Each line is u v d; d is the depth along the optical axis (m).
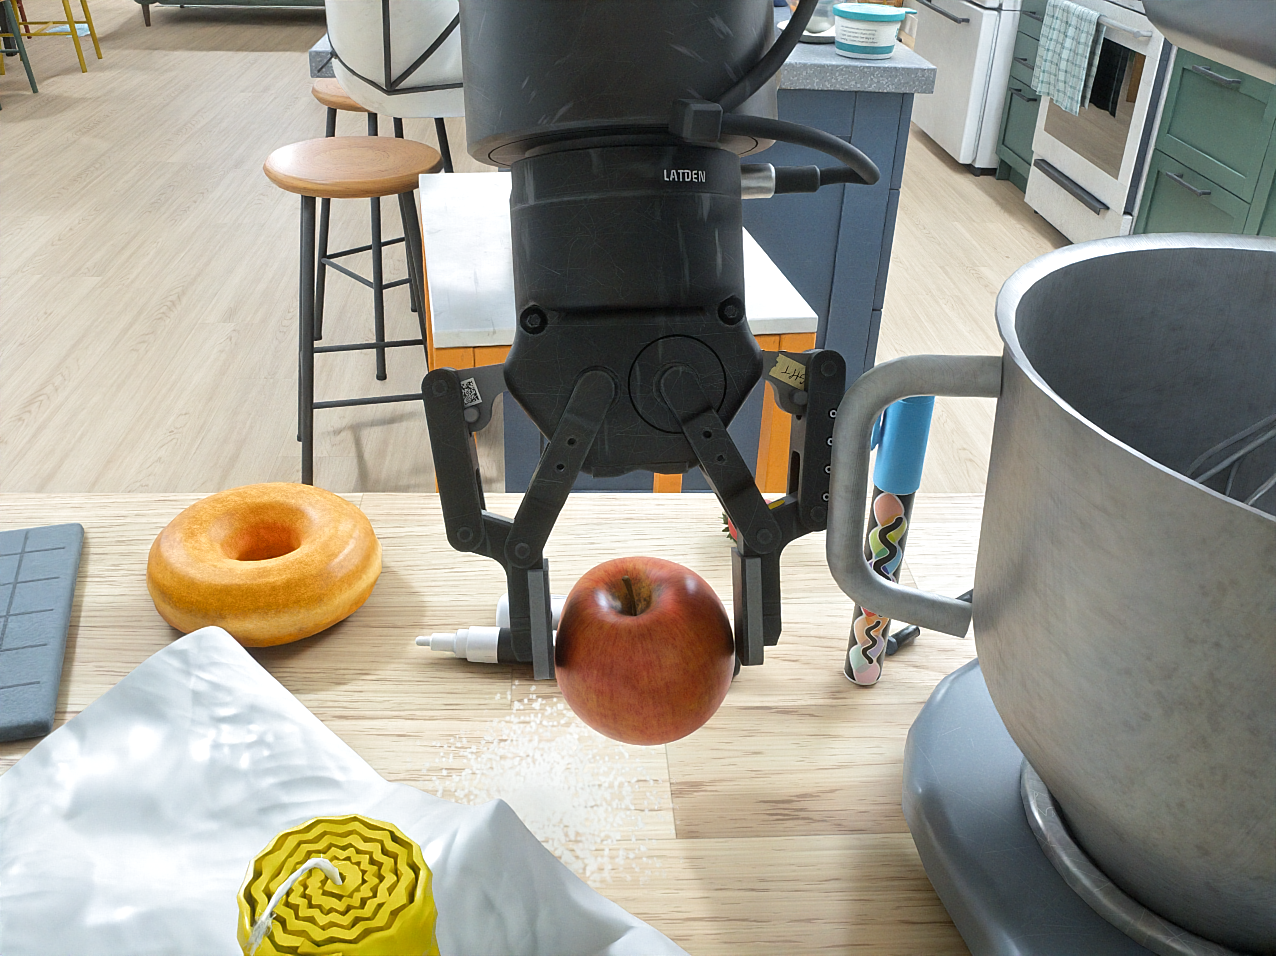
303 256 2.066
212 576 0.478
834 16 1.794
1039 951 0.336
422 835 0.352
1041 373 0.377
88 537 0.562
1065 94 3.647
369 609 0.522
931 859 0.379
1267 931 0.302
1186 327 0.400
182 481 2.348
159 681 0.442
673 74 0.324
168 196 3.980
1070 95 3.592
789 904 0.390
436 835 0.348
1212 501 0.241
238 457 2.440
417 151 2.152
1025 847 0.371
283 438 2.519
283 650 0.494
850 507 0.351
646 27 0.321
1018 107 4.305
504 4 0.330
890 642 0.505
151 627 0.504
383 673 0.484
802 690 0.486
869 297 1.859
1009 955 0.338
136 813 0.402
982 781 0.396
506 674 0.487
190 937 0.355
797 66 1.654
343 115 5.061
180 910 0.363
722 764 0.446
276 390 2.718
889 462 0.435
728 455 0.370
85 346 2.893
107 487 2.316
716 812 0.425
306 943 0.138
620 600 0.398
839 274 1.835
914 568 0.567
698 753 0.451
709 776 0.440
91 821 0.396
